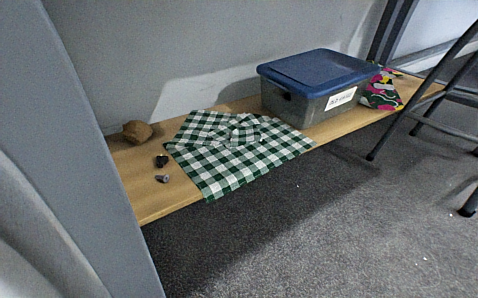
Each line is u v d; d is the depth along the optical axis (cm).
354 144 104.8
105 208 17.8
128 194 55.2
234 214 76.5
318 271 64.2
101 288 43.0
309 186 86.1
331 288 61.3
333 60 81.7
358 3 103.6
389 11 106.5
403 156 99.5
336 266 65.3
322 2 93.5
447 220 77.4
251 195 82.4
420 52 139.1
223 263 65.1
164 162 61.9
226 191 58.3
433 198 83.7
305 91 65.6
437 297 61.5
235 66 87.8
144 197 54.6
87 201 16.7
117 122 76.3
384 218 77.0
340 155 99.2
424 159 98.3
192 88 83.4
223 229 72.5
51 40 11.4
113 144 68.4
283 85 70.5
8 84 11.6
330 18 99.8
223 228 72.8
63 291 27.1
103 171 16.1
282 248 68.5
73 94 12.9
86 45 62.3
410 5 109.9
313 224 74.6
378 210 79.2
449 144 105.8
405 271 65.2
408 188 86.7
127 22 64.1
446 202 82.6
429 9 132.5
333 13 99.2
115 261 21.3
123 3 61.7
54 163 14.3
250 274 63.1
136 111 77.6
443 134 111.2
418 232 73.8
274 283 61.7
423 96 92.8
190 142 68.5
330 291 60.8
